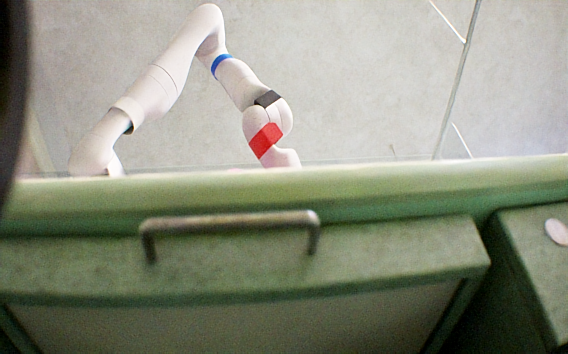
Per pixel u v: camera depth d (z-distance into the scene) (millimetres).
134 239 310
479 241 318
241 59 2742
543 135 3469
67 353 338
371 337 363
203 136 3101
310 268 299
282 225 283
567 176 342
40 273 281
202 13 913
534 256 306
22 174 3040
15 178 110
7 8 110
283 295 292
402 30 2714
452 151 3464
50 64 2575
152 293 279
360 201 322
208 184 316
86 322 305
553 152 3630
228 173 325
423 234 322
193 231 278
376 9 2606
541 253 308
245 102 814
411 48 2806
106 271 288
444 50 2835
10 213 293
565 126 3429
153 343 332
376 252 310
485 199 338
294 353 365
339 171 330
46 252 295
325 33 2684
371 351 383
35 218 298
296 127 3139
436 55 2857
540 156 356
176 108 2922
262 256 305
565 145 3590
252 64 2774
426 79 2979
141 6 2432
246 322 321
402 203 328
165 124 2996
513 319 309
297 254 307
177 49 844
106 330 314
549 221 330
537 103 3221
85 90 2738
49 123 3210
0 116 107
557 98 3206
